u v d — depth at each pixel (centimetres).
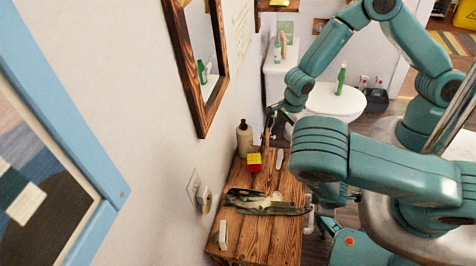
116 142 36.9
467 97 49.3
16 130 21.7
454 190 39.9
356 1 61.7
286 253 81.6
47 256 25.8
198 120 63.3
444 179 39.9
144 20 39.9
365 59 220.2
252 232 87.7
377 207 63.8
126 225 41.2
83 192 30.4
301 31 217.3
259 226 89.0
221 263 94.4
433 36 318.4
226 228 83.8
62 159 26.9
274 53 153.1
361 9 60.5
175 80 52.6
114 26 33.6
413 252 56.9
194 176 67.9
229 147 104.3
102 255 36.0
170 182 55.6
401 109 228.3
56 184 26.4
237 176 104.7
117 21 34.0
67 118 25.9
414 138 72.6
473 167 43.1
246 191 94.3
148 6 40.4
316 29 210.5
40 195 24.6
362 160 38.4
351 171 37.8
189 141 63.4
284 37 152.7
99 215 32.1
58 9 25.1
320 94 186.1
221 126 89.6
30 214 23.7
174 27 46.5
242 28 102.9
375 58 217.1
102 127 33.7
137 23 38.3
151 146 46.5
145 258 48.2
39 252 24.8
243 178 103.8
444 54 62.3
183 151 60.6
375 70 224.9
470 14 314.1
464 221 43.2
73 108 26.5
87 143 29.0
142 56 40.6
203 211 72.3
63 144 26.0
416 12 180.8
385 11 59.0
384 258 119.3
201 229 80.3
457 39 309.3
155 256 52.1
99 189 32.0
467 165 43.4
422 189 39.3
